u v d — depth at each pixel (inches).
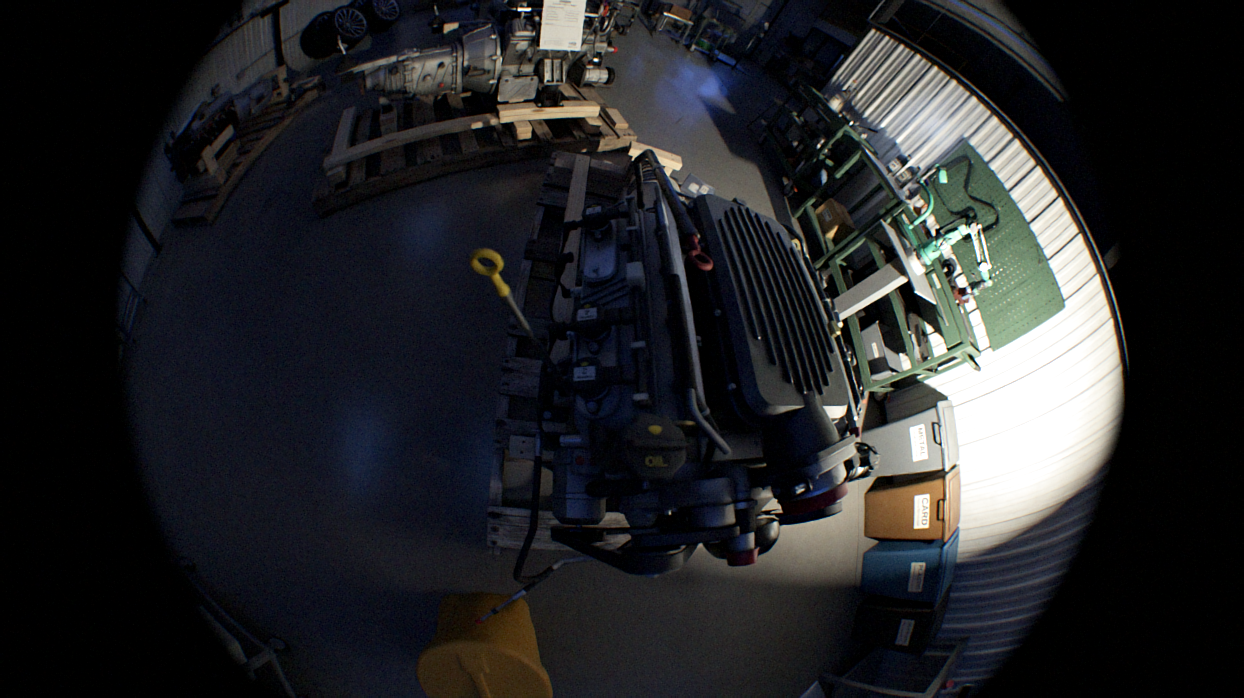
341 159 36.28
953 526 30.59
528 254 46.01
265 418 25.34
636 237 19.81
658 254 22.90
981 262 28.91
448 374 40.31
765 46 242.43
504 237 51.99
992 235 34.78
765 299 17.44
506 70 46.89
